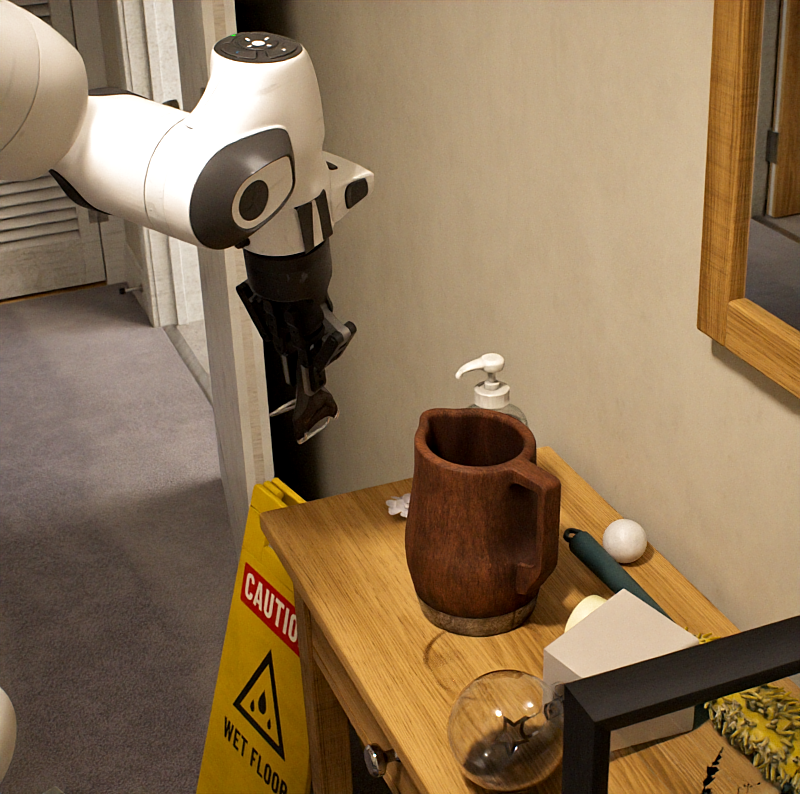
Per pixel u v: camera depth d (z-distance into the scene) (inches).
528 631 51.89
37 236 161.73
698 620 52.04
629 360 56.96
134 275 160.80
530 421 67.33
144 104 44.27
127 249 163.57
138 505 122.26
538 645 51.13
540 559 49.16
